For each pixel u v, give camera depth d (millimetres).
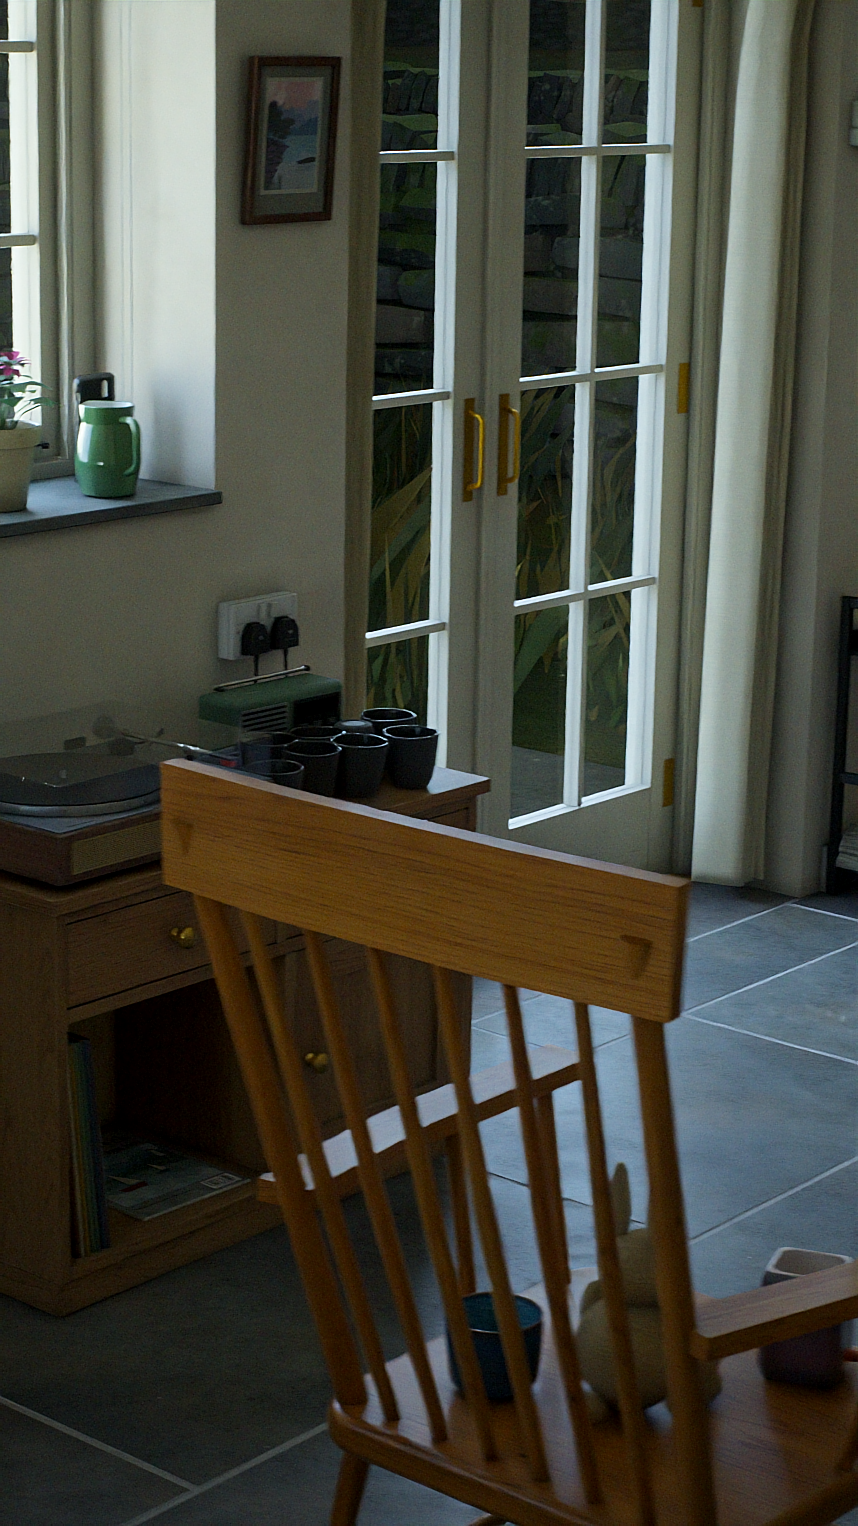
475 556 5460
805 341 5762
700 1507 2529
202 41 4350
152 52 4421
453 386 5328
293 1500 3519
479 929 2338
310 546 4686
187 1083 4412
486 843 2322
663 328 5801
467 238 5287
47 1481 3553
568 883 2282
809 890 6025
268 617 4589
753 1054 5083
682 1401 2472
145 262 4508
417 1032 4505
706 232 5805
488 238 5317
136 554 4394
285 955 4228
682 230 5780
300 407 4613
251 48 4396
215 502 4475
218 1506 3502
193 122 4391
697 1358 2455
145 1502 3507
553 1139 3086
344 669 4893
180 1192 4247
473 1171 2503
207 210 4403
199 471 4510
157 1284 4117
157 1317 4012
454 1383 2829
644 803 6016
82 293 4572
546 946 2305
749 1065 5029
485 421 5397
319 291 4601
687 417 5900
